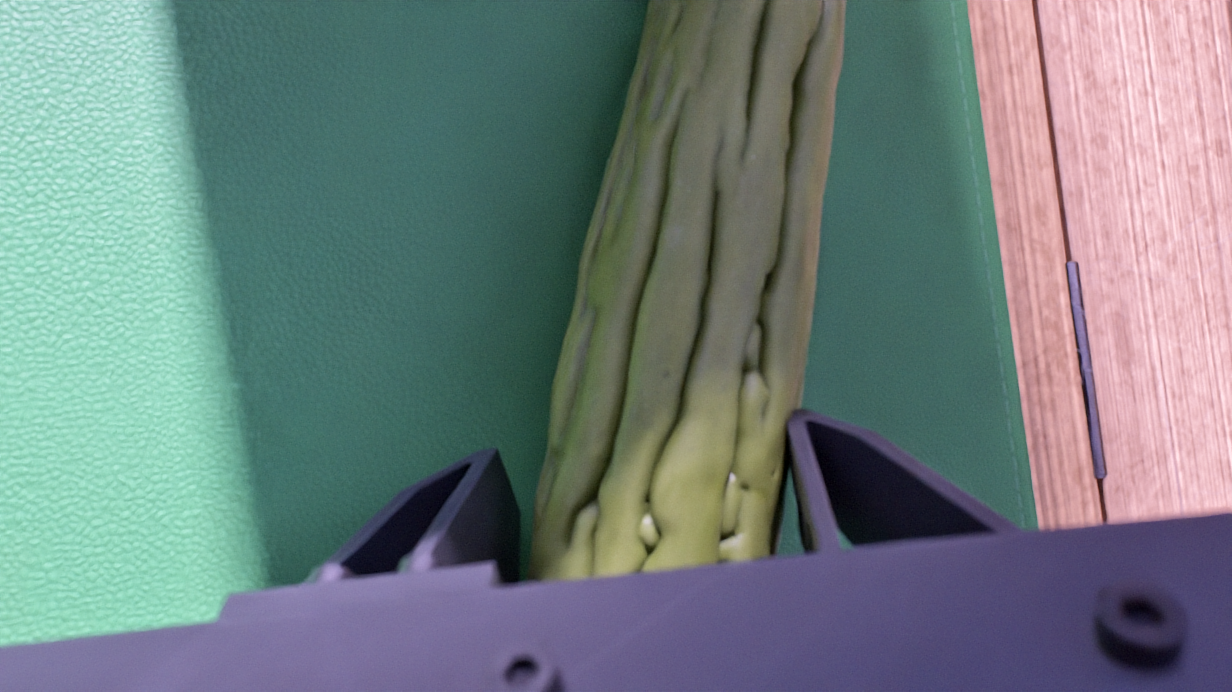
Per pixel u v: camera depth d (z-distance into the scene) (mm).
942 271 188
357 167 140
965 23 194
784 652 58
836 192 178
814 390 174
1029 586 59
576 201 155
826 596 61
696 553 118
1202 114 230
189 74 131
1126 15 220
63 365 123
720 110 128
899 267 183
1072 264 207
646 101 134
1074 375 207
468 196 147
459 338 146
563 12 156
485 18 150
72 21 126
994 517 104
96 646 70
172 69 131
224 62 133
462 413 145
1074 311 207
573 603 65
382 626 66
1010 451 193
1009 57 203
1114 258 214
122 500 126
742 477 123
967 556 62
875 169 182
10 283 121
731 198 125
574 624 63
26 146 123
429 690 61
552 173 154
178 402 129
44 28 124
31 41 124
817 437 127
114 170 127
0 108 122
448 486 130
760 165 127
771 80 130
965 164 192
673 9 139
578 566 121
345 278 139
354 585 75
